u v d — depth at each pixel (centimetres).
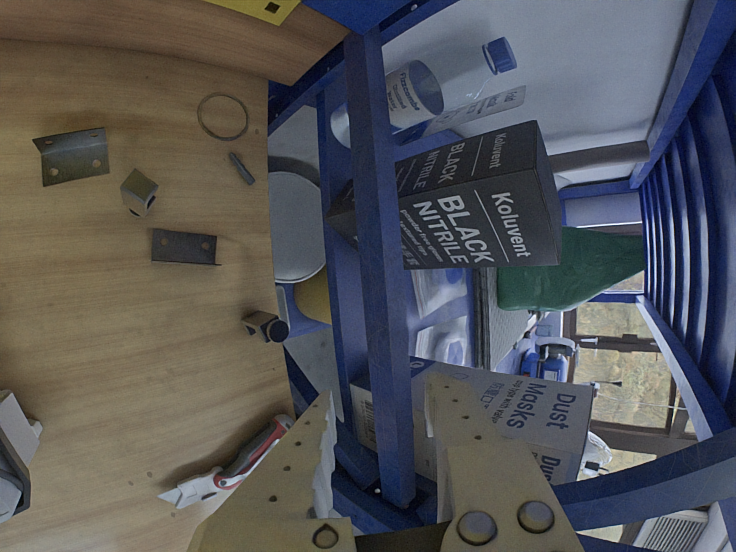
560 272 56.1
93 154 15.4
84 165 15.0
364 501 24.2
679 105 28.5
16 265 11.2
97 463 14.2
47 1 7.0
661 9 15.9
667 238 62.9
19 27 7.2
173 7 13.5
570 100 44.6
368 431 34.6
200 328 22.9
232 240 25.4
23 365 11.1
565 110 49.1
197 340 22.6
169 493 17.6
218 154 24.0
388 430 23.1
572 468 16.7
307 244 76.7
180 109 20.7
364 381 36.2
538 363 113.7
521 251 24.1
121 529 13.8
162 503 17.5
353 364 36.6
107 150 16.3
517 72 37.8
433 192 22.7
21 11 6.3
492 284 64.9
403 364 23.1
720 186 25.9
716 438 7.4
